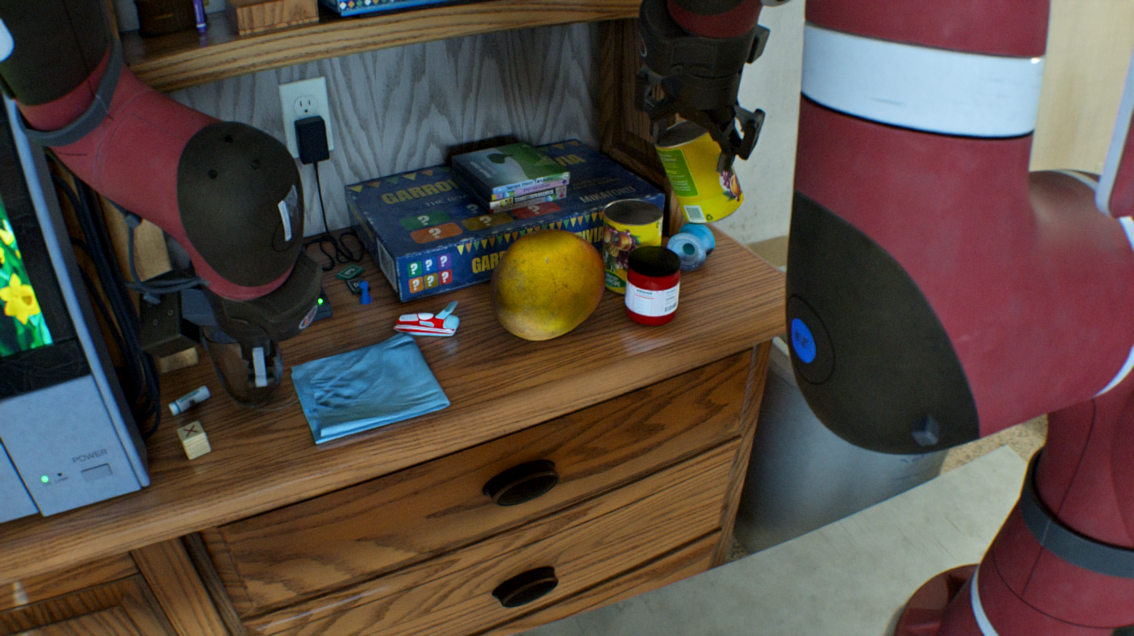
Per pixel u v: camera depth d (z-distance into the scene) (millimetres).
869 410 318
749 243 1643
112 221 743
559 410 837
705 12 579
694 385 982
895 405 308
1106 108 2229
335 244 1120
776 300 971
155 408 758
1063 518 381
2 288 538
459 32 827
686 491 1100
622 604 582
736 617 565
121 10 859
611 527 1058
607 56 1209
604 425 939
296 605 875
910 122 254
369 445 757
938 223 266
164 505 678
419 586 936
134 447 668
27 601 674
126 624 751
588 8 882
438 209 1052
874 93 258
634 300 916
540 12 857
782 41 1407
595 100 1267
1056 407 333
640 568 1178
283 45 744
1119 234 309
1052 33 1845
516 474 892
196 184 448
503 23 844
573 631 562
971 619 458
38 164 522
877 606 560
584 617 573
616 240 953
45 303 558
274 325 562
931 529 624
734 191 839
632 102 1183
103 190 472
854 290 297
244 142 462
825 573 595
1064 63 1949
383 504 837
